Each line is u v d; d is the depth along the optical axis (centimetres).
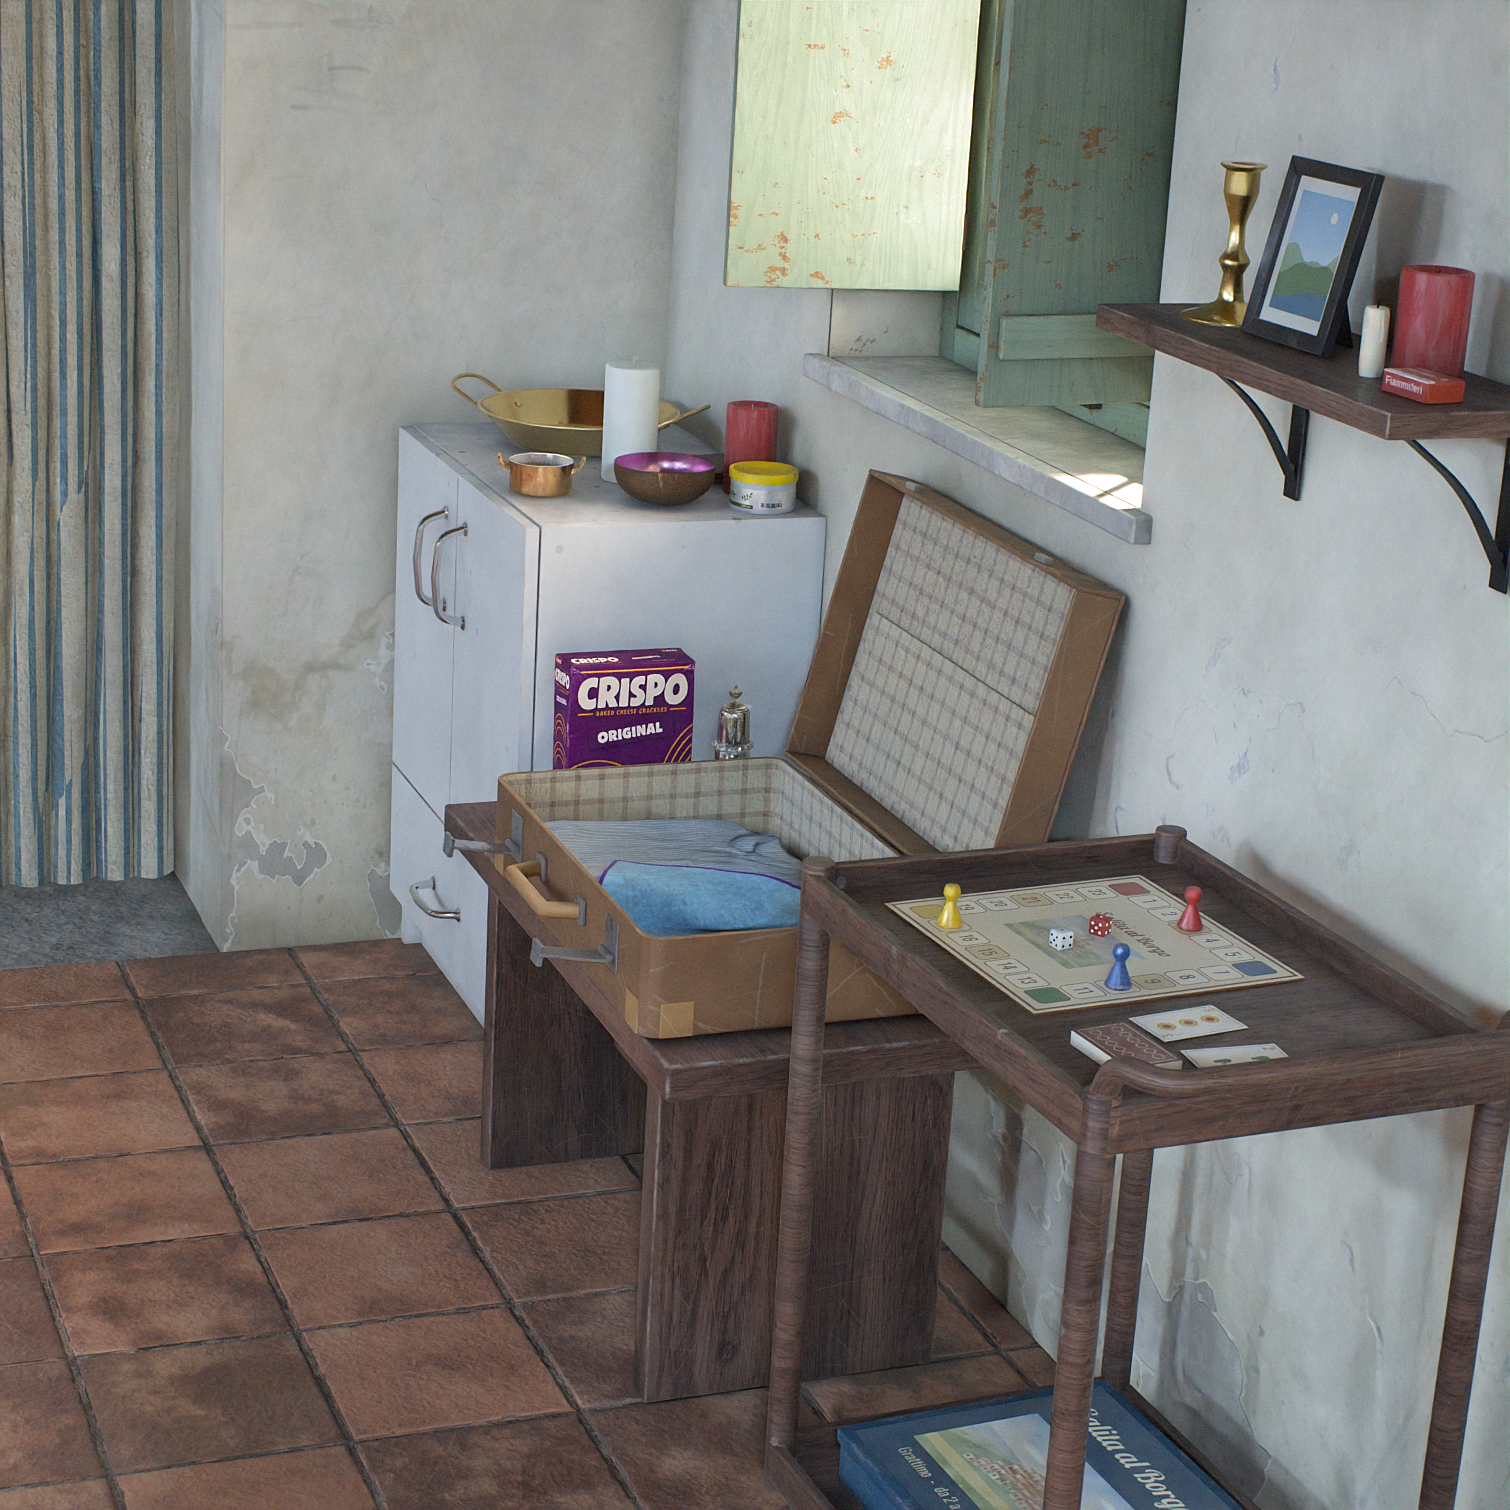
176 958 445.3
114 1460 313.6
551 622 383.3
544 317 437.3
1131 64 306.2
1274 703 291.9
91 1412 323.0
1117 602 316.2
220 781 441.2
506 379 438.1
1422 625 267.8
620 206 436.4
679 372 441.2
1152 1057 243.4
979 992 258.2
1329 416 245.8
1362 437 275.0
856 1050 314.8
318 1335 341.0
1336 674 281.3
